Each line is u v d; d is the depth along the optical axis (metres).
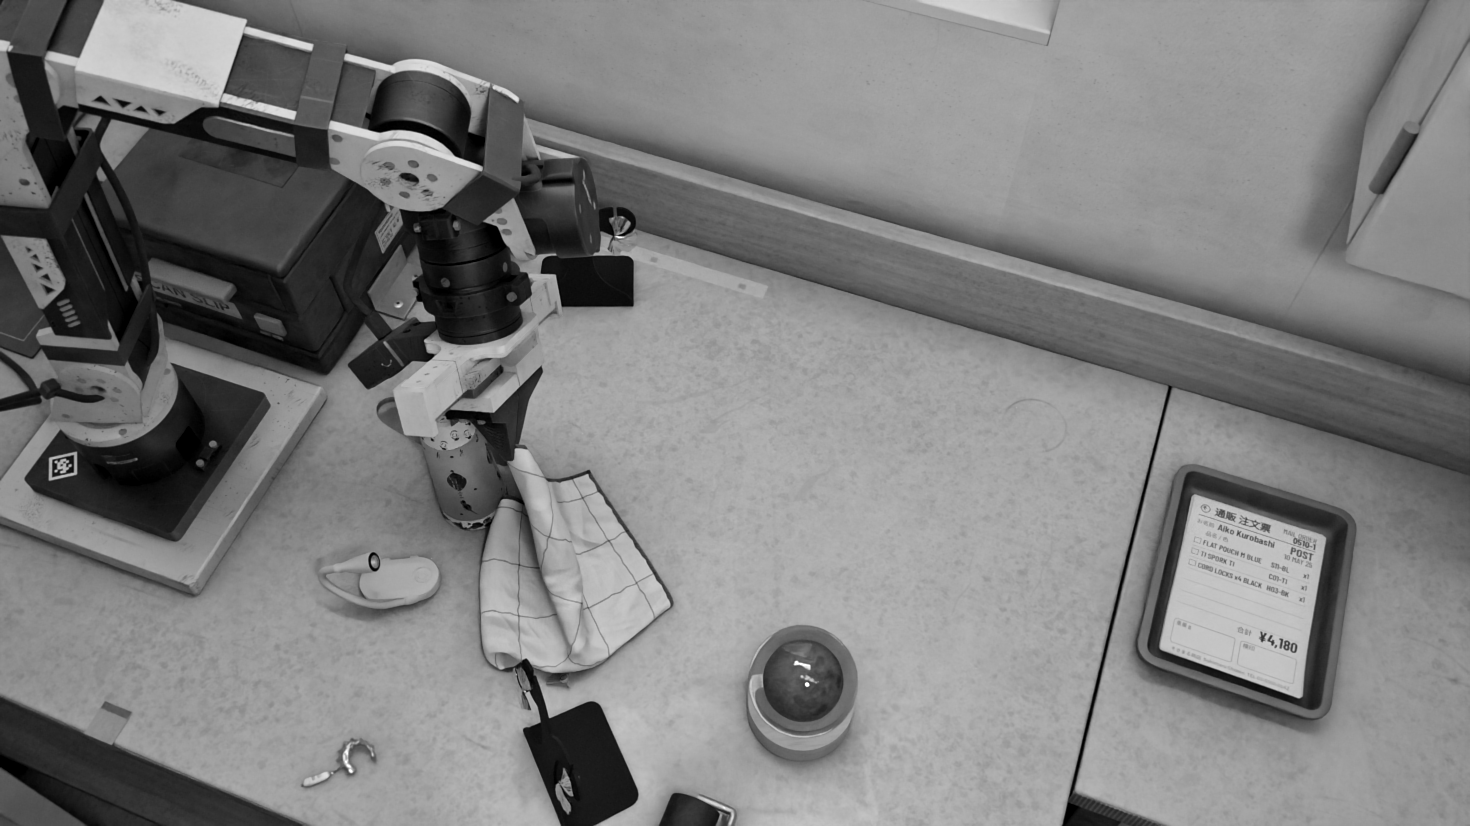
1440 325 1.004
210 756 0.958
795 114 1.071
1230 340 1.060
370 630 1.010
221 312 1.105
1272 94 0.892
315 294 1.073
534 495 0.924
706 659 0.997
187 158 1.078
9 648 1.002
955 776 0.950
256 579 1.034
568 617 0.959
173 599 1.025
